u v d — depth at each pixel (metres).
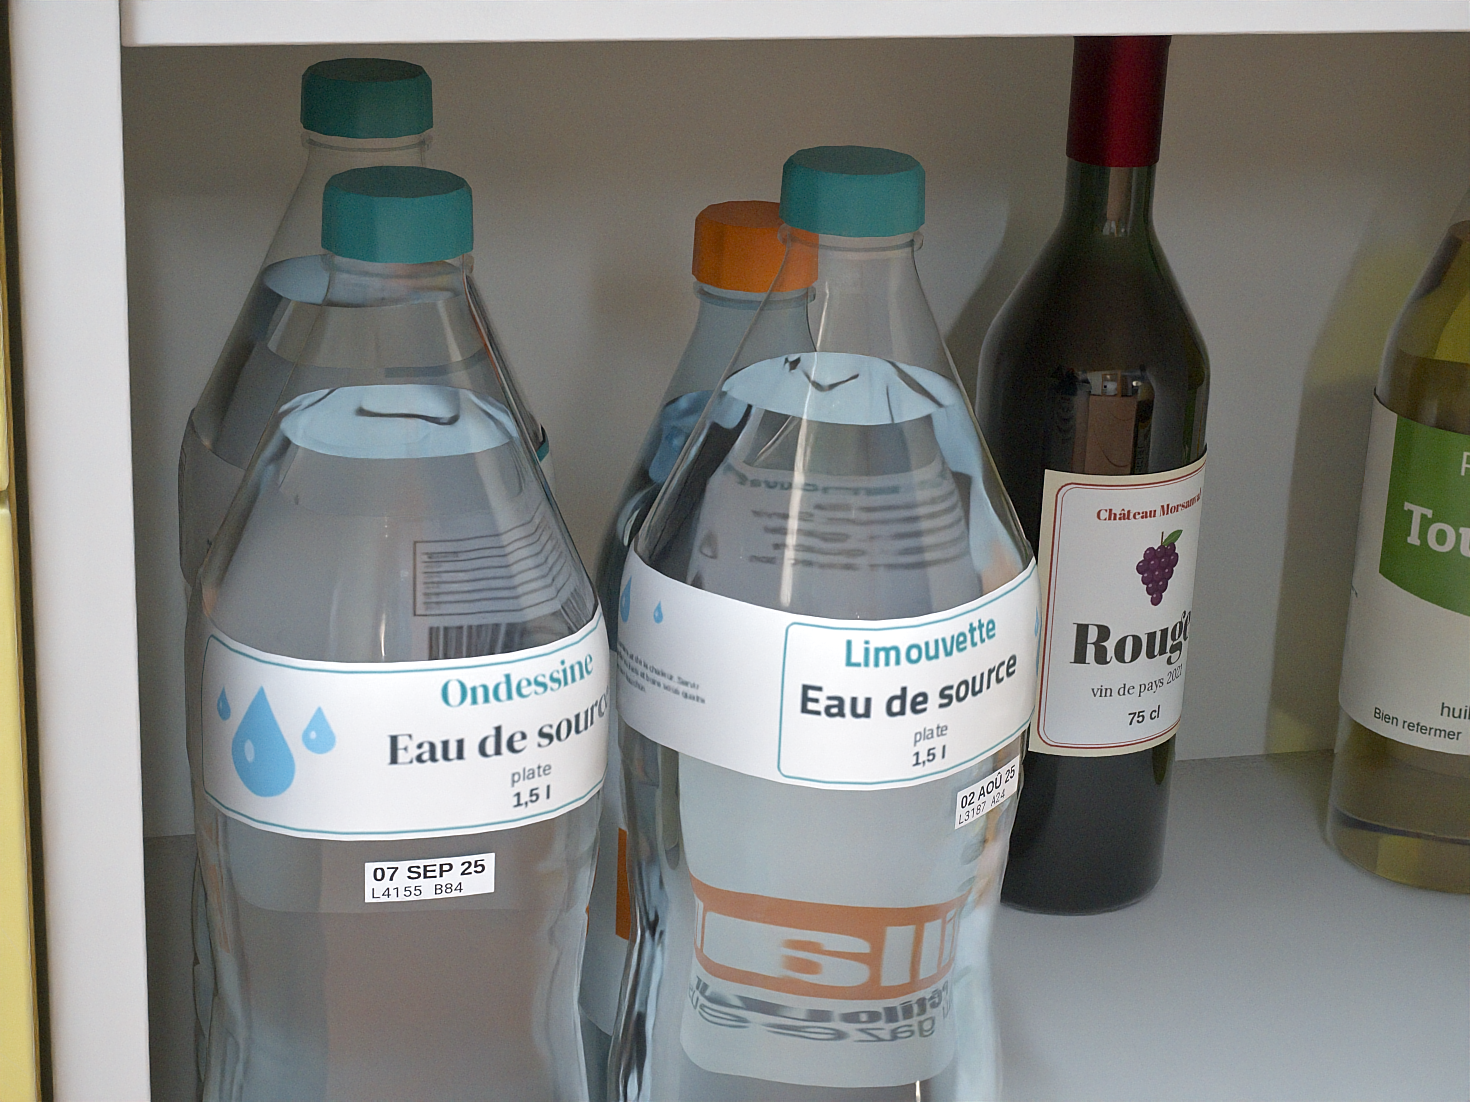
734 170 1.030
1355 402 1.121
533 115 1.006
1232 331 1.098
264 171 0.989
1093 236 1.072
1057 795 1.014
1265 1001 0.980
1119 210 1.071
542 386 1.039
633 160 1.020
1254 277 1.093
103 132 0.521
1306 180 1.085
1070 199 1.065
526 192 1.014
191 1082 0.907
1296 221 1.090
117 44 0.517
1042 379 0.971
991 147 1.050
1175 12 0.576
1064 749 1.005
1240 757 1.159
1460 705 1.026
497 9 0.543
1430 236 1.105
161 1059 0.919
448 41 0.543
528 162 1.011
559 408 1.043
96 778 0.561
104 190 0.524
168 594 1.030
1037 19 0.569
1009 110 1.047
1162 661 1.005
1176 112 1.063
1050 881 1.025
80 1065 0.580
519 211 1.016
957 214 1.056
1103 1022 0.963
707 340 1.048
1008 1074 0.931
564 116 1.009
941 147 1.046
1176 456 0.984
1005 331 0.987
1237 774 1.144
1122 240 1.075
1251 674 1.149
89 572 0.547
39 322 0.529
